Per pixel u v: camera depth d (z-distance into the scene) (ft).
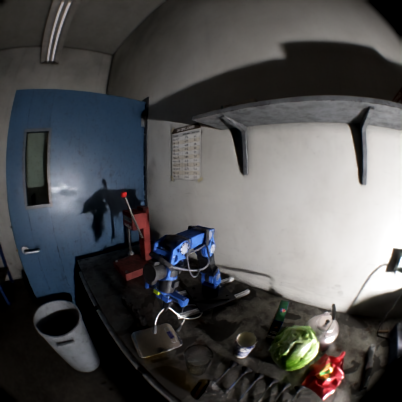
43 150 5.890
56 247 3.333
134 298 2.483
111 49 6.620
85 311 3.827
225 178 3.072
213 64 2.859
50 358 2.010
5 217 4.645
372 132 1.133
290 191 2.235
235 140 2.824
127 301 2.281
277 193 2.393
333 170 1.710
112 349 3.262
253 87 2.387
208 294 2.427
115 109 4.094
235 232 3.019
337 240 1.702
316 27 1.136
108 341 3.540
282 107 1.569
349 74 1.127
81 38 4.858
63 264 3.457
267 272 2.573
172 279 1.588
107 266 3.423
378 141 1.082
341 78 1.263
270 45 1.916
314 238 1.980
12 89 3.756
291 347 0.955
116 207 4.528
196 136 3.440
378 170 1.157
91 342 2.664
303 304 1.985
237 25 2.200
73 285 3.630
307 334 0.981
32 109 2.474
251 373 1.033
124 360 2.950
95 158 3.940
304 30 1.337
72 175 3.557
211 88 3.009
